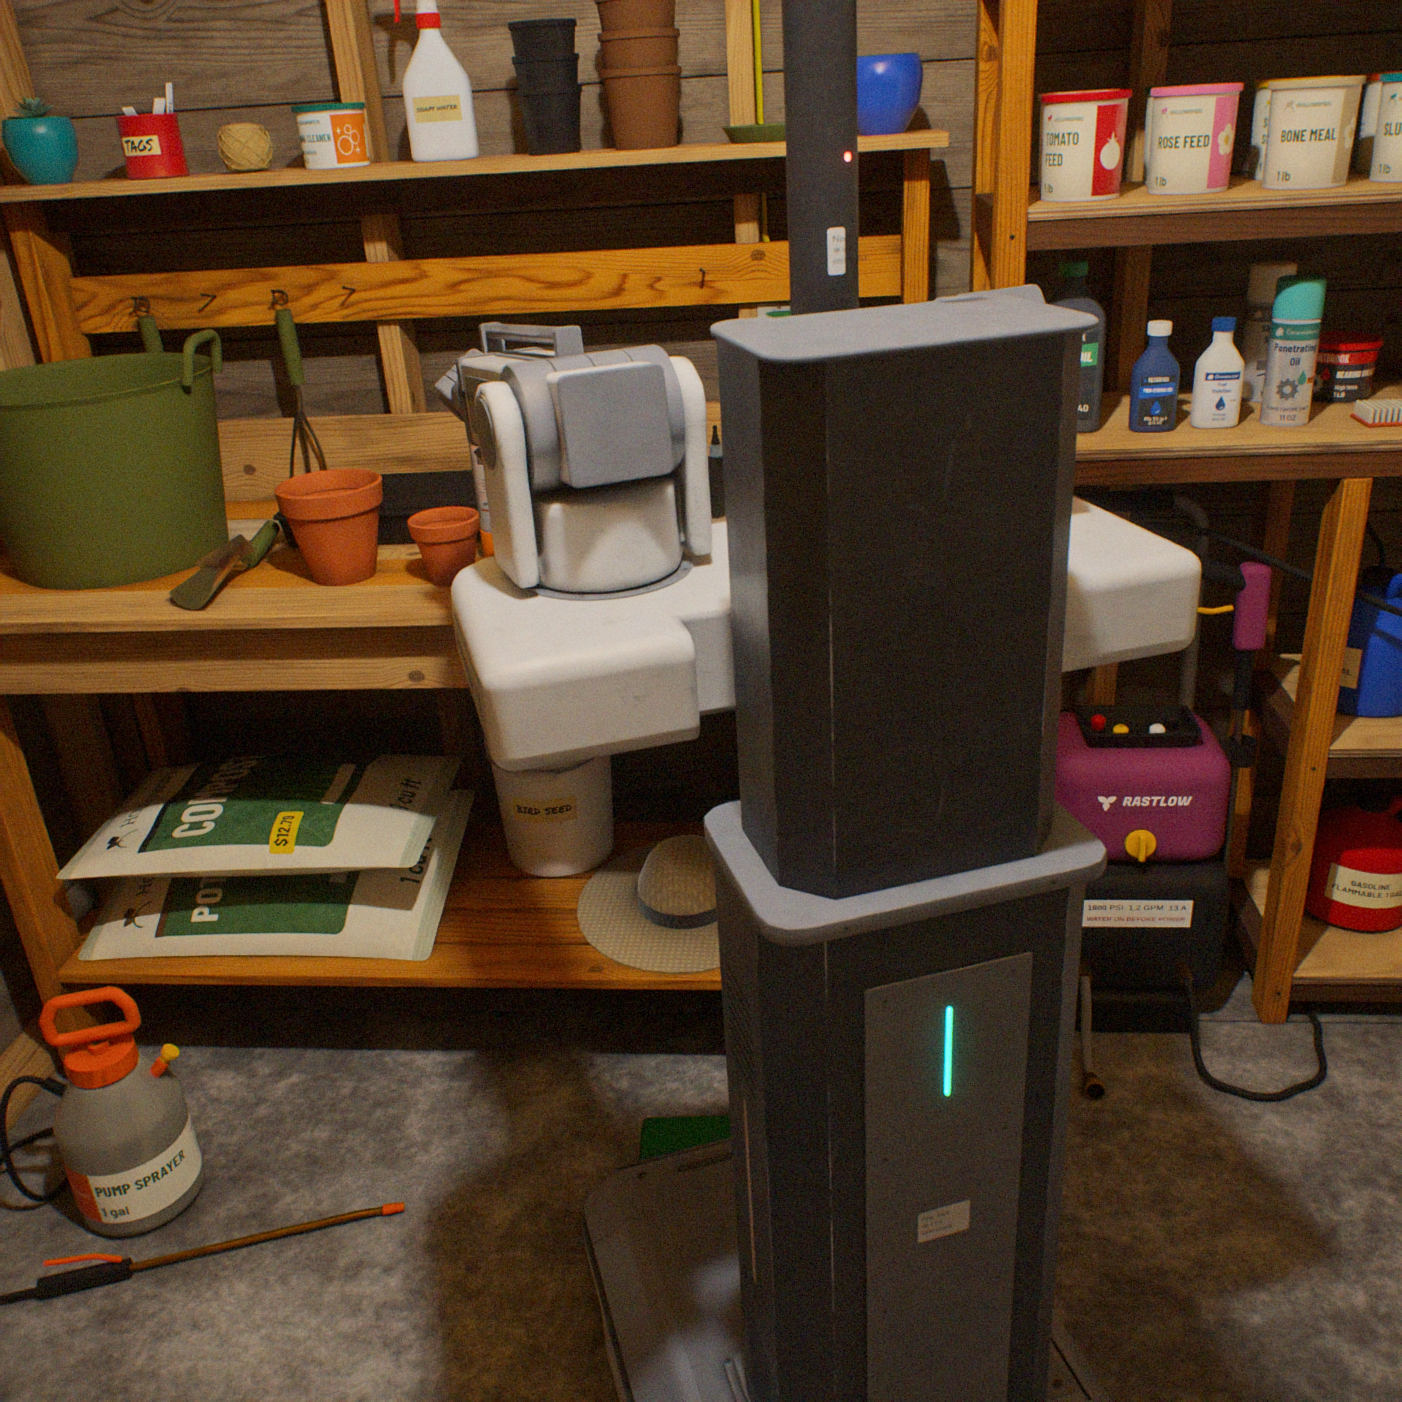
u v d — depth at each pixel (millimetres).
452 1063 2204
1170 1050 2130
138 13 2094
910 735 900
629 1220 1543
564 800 2227
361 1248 1854
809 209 932
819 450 803
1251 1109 1999
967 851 954
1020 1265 1120
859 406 795
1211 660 2386
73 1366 1704
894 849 935
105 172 2204
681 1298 1432
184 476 1918
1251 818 2514
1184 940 2096
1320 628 1881
